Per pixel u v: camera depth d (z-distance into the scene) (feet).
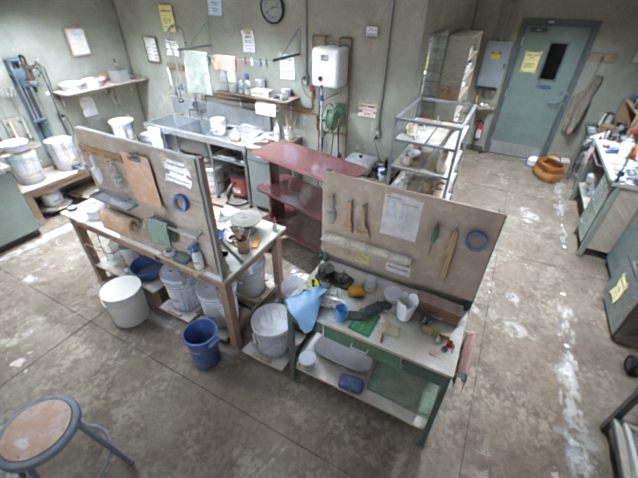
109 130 16.260
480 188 16.772
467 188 16.747
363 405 7.867
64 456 6.907
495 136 19.908
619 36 15.468
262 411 7.714
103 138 6.638
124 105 16.561
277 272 9.857
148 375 8.380
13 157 12.317
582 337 9.547
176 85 15.597
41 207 13.925
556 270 11.860
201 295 8.504
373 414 7.704
